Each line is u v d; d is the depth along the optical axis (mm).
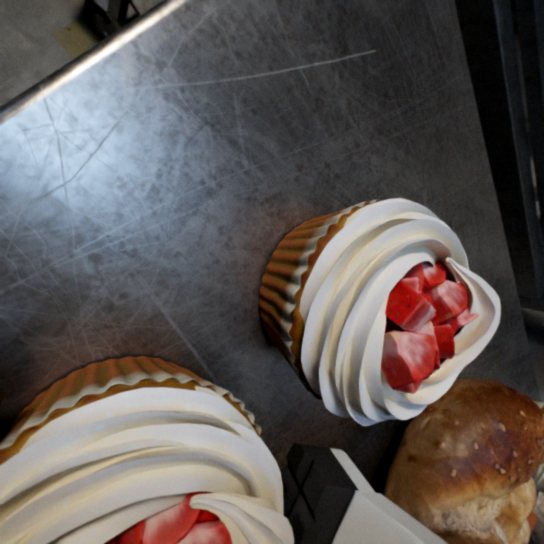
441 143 146
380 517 64
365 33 110
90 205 75
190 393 62
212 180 90
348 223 83
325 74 104
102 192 76
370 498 68
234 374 106
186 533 53
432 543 60
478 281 87
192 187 87
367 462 162
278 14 92
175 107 81
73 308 77
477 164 167
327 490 66
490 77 271
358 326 72
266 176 99
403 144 132
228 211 95
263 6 89
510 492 145
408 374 70
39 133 68
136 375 66
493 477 133
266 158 98
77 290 77
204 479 56
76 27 728
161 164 82
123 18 626
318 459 75
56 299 75
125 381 63
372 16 111
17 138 66
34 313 73
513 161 308
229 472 61
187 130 84
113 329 83
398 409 85
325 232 82
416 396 88
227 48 86
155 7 76
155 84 78
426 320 79
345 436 147
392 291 75
